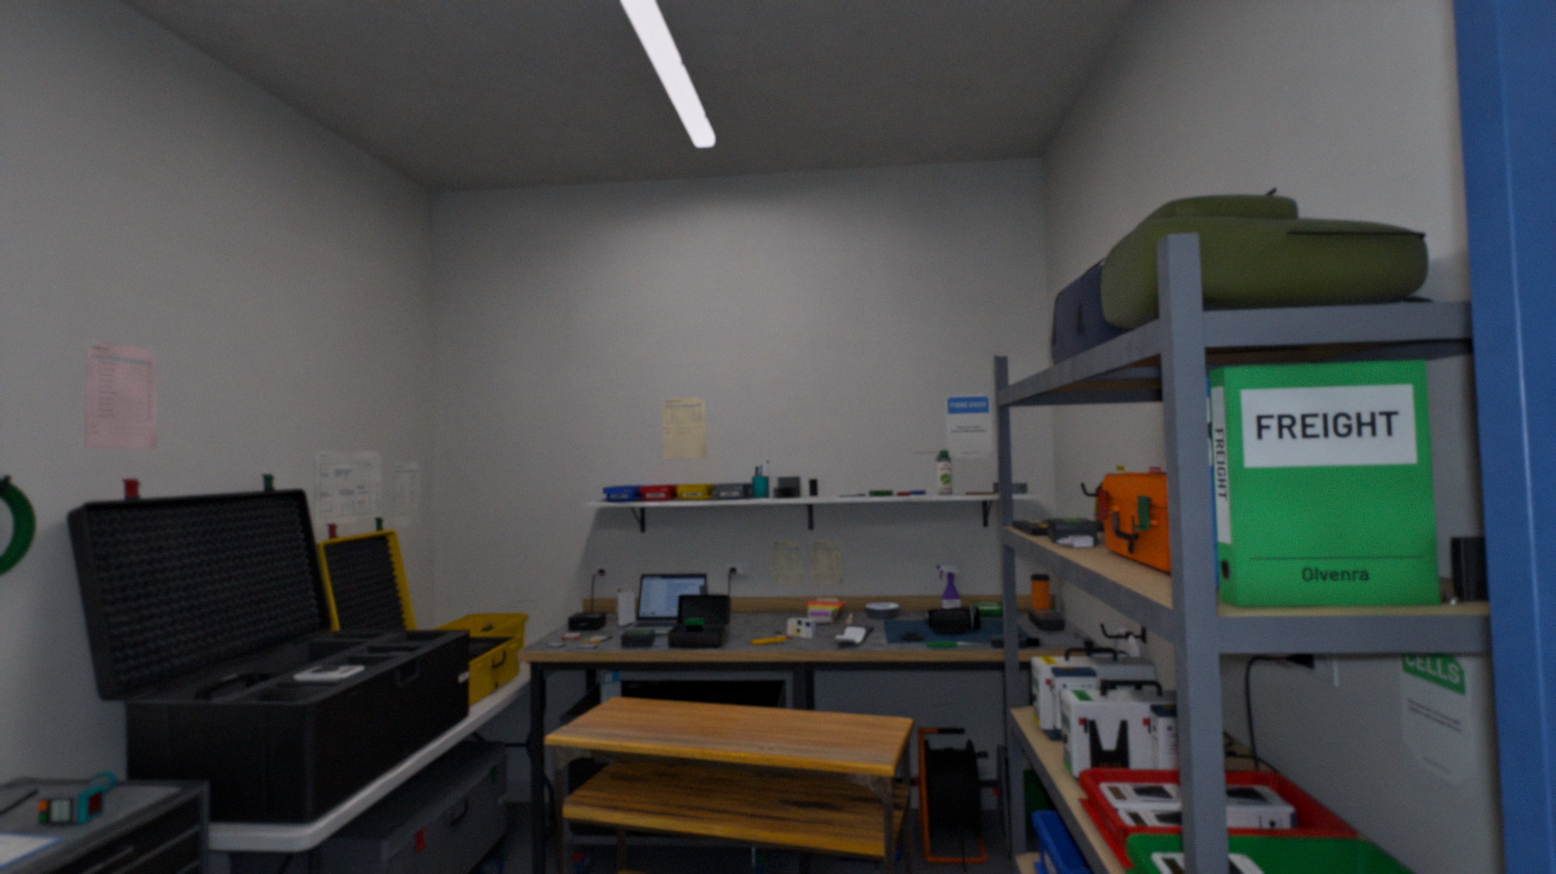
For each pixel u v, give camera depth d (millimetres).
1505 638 579
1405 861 1287
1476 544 984
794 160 3504
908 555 3528
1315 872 1205
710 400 3639
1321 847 1208
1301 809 1367
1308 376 988
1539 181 562
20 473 1896
